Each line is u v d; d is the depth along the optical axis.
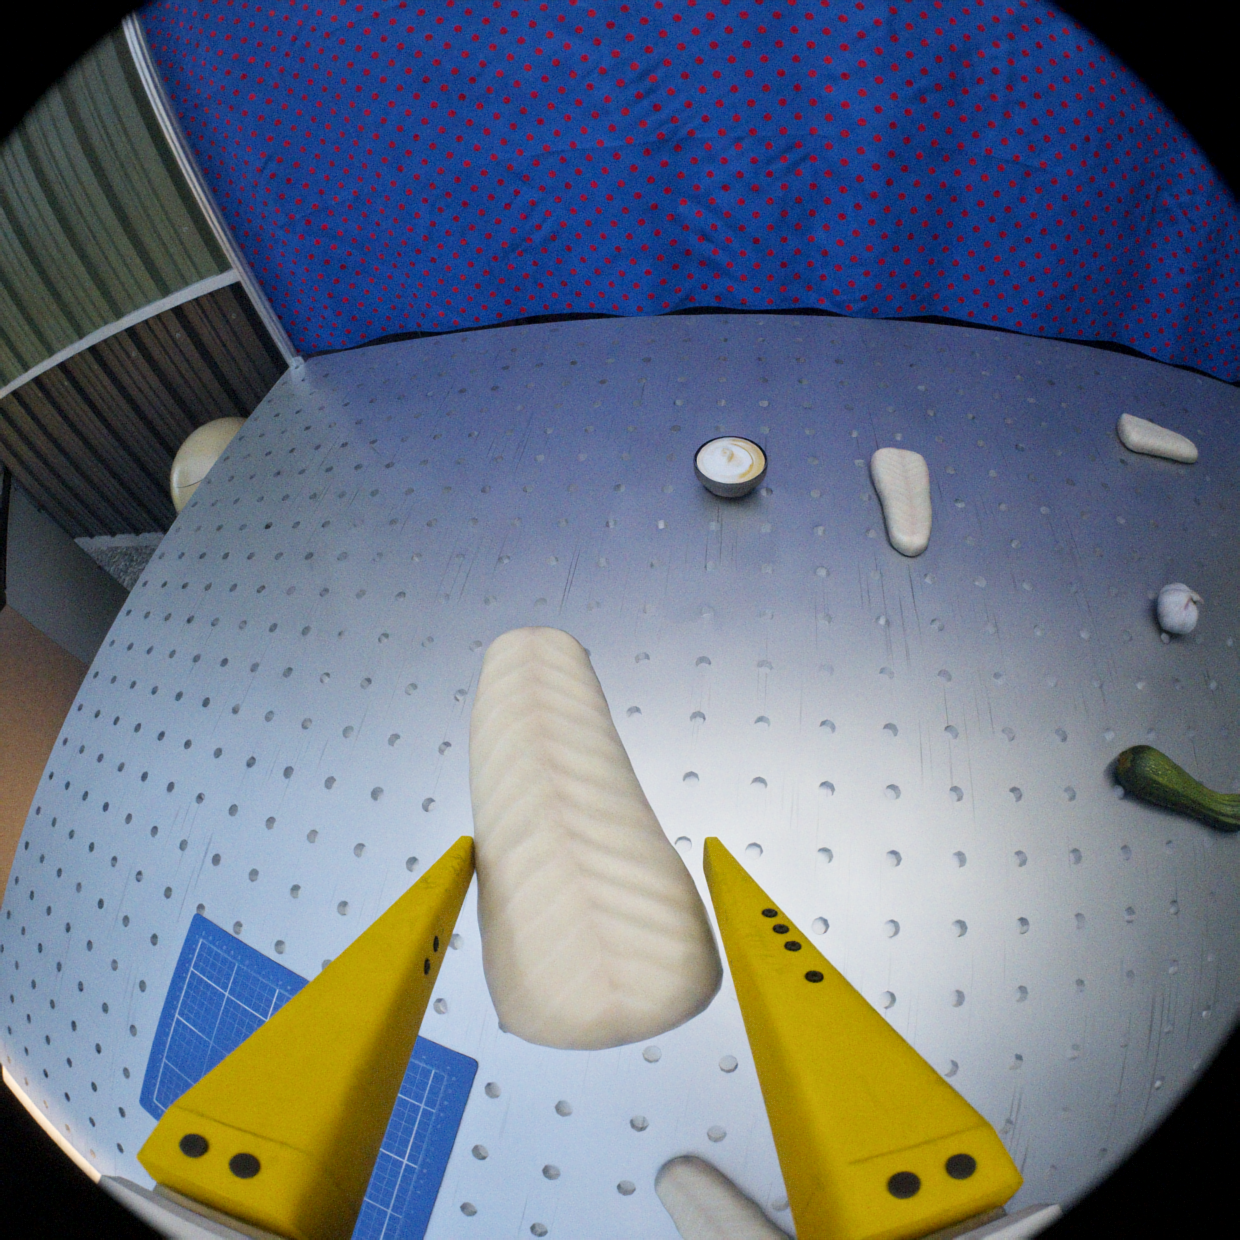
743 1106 0.287
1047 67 0.348
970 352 0.658
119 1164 0.253
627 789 0.157
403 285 0.836
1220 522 0.442
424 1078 0.321
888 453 0.543
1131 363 0.612
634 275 0.752
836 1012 0.080
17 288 0.995
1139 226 0.472
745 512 0.558
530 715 0.170
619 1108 0.299
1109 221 0.484
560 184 0.670
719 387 0.677
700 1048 0.315
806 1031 0.076
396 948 0.100
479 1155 0.292
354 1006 0.081
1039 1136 0.217
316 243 0.765
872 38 0.410
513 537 0.590
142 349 1.209
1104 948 0.280
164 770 0.501
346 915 0.399
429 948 0.108
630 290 0.775
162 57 0.446
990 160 0.497
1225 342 0.522
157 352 1.230
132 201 0.840
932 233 0.609
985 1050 0.269
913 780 0.388
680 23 0.457
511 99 0.572
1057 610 0.436
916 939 0.326
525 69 0.534
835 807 0.390
